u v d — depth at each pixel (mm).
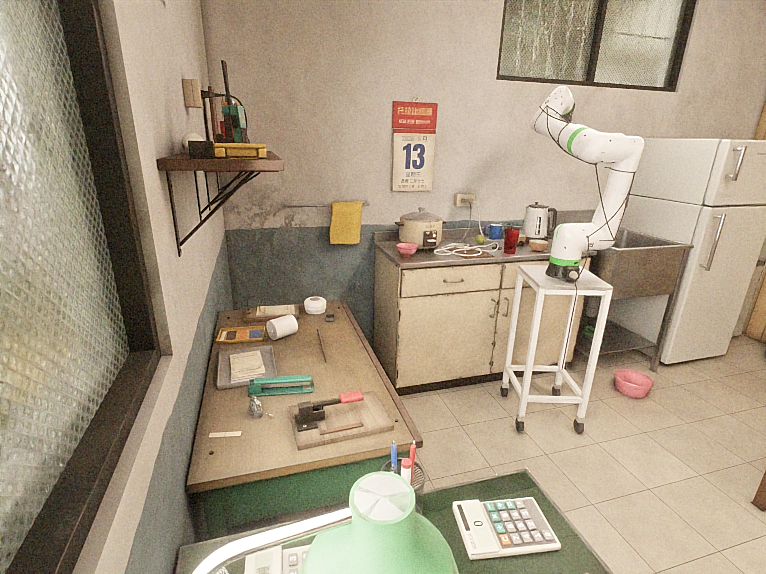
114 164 652
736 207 2459
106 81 615
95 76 610
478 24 2302
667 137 2918
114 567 452
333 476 933
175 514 728
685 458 1982
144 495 571
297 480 908
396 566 291
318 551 323
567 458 1965
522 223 2809
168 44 1025
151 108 793
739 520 1659
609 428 2180
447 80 2354
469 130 2488
